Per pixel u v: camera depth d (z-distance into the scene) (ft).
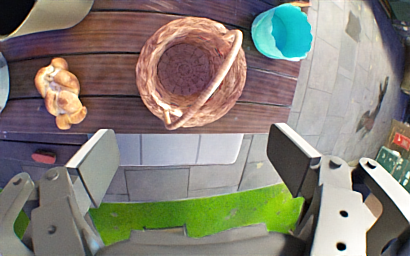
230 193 6.332
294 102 5.692
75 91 1.300
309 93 5.803
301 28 1.637
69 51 1.204
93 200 0.184
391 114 11.961
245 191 6.657
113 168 0.263
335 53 5.581
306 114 6.152
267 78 2.058
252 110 2.162
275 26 1.796
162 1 1.345
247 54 1.851
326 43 5.234
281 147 0.266
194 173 5.392
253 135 5.594
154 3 1.329
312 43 5.020
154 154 3.001
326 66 5.642
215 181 5.825
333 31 5.139
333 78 6.032
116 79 1.500
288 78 2.167
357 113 7.946
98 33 1.258
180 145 3.109
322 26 4.887
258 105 2.164
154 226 5.825
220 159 3.521
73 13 0.849
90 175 0.187
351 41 5.692
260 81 2.041
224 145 3.413
